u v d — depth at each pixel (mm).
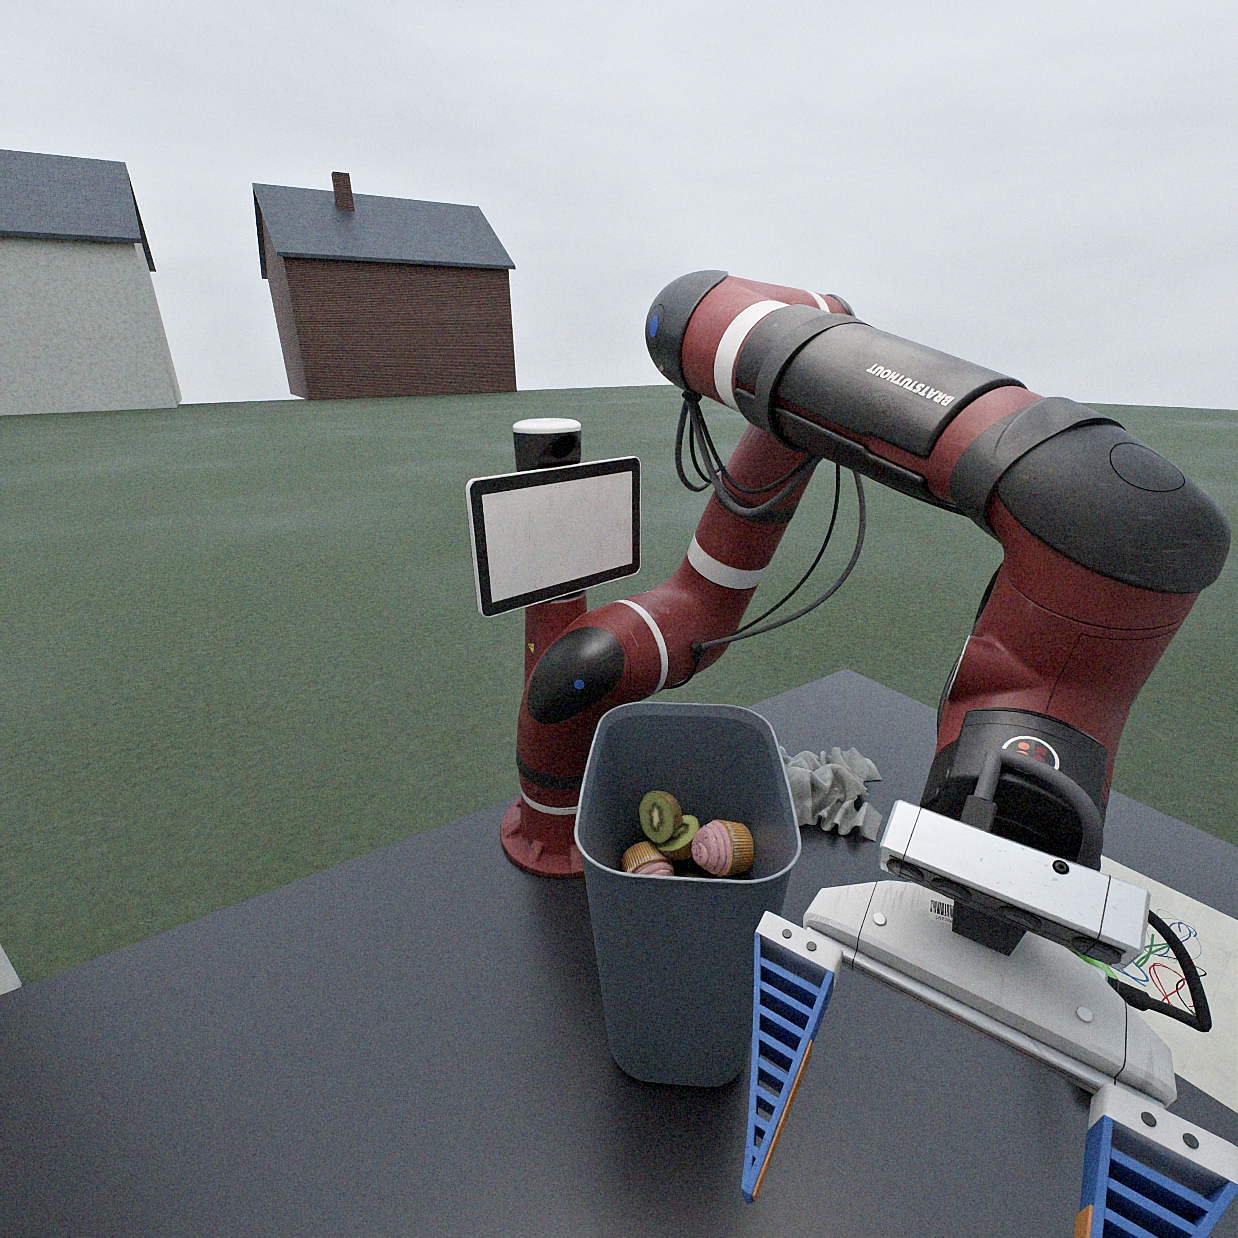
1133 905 228
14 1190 555
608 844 703
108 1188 556
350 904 850
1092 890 235
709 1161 571
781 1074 257
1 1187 557
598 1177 561
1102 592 297
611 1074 643
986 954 270
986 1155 572
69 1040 681
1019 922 246
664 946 529
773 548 792
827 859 915
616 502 823
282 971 757
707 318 511
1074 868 241
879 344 394
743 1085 631
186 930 813
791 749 1173
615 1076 641
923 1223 527
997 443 320
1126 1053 237
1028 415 318
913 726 1240
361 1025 694
